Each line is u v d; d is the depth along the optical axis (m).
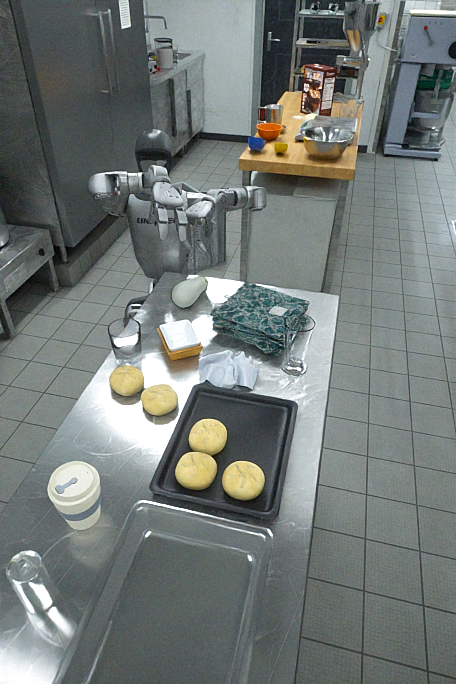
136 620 0.795
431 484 2.034
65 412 2.335
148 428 1.118
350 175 2.442
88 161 3.001
